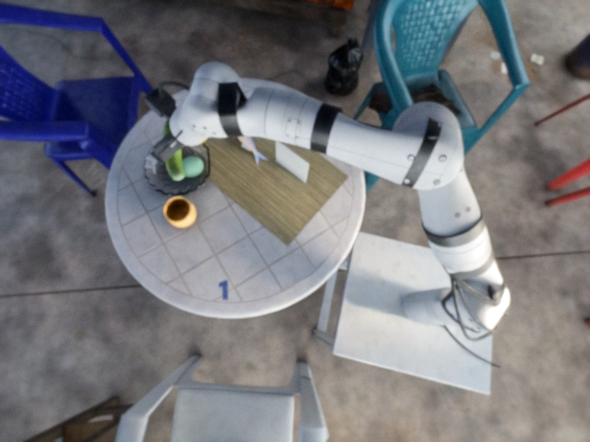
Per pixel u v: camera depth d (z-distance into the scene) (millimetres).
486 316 593
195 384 1051
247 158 945
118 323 1464
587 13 2135
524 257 1614
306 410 889
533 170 1765
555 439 1372
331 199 916
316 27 2032
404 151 374
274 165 941
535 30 2076
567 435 1378
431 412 1390
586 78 1954
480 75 1953
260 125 419
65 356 1416
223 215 892
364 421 1373
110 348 1431
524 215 1682
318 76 1916
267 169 936
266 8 1863
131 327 1460
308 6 1820
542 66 1988
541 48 2032
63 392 1374
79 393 1374
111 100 1330
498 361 1461
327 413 1378
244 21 2030
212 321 1478
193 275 840
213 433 982
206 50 1952
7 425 1331
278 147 856
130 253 853
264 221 888
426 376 862
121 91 1343
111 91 1343
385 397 1403
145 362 1418
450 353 881
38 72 1868
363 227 1637
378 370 1435
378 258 956
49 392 1372
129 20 2006
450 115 394
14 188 1647
